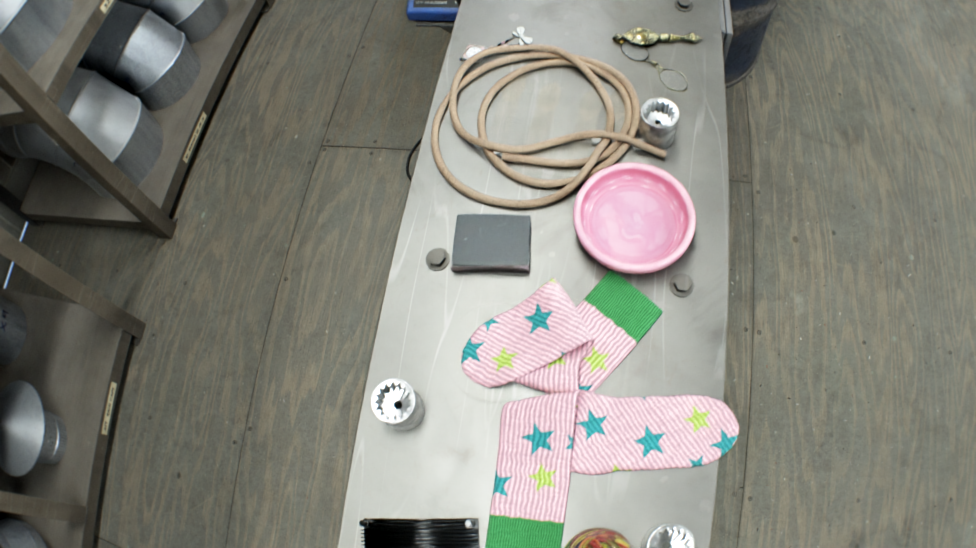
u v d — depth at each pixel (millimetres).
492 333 626
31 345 1498
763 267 1566
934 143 1683
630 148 701
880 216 1600
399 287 656
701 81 733
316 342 1560
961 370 1422
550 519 560
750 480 1377
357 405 1497
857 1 1917
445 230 677
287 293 1614
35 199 1699
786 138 1704
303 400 1507
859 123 1716
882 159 1667
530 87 740
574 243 663
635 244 649
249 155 1789
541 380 597
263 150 1791
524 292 646
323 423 1484
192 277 1651
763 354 1484
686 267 646
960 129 1700
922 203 1608
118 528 1391
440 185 697
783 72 1794
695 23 770
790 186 1647
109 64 1547
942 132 1697
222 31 1880
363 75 1868
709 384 601
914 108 1734
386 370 625
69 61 1127
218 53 1839
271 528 1392
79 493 1331
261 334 1576
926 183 1632
